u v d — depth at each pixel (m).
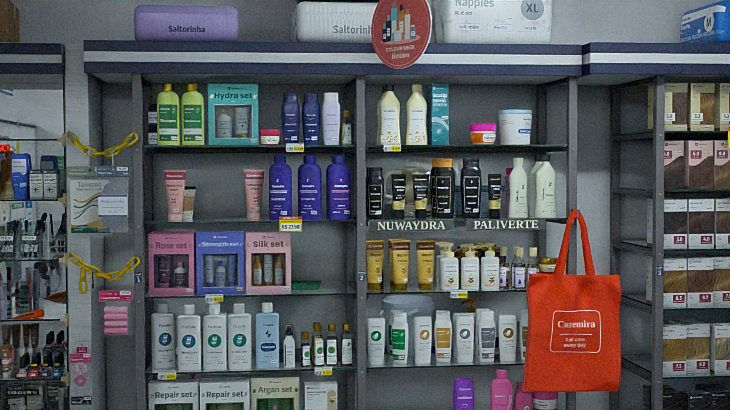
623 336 4.047
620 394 4.054
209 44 3.398
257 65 3.417
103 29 3.797
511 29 3.590
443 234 3.953
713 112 3.621
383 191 3.554
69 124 3.459
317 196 3.533
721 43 3.519
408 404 3.962
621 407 4.056
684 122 3.601
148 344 3.807
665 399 3.663
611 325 3.578
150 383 3.503
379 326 3.567
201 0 3.832
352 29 3.506
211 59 3.398
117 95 3.799
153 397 3.503
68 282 3.477
